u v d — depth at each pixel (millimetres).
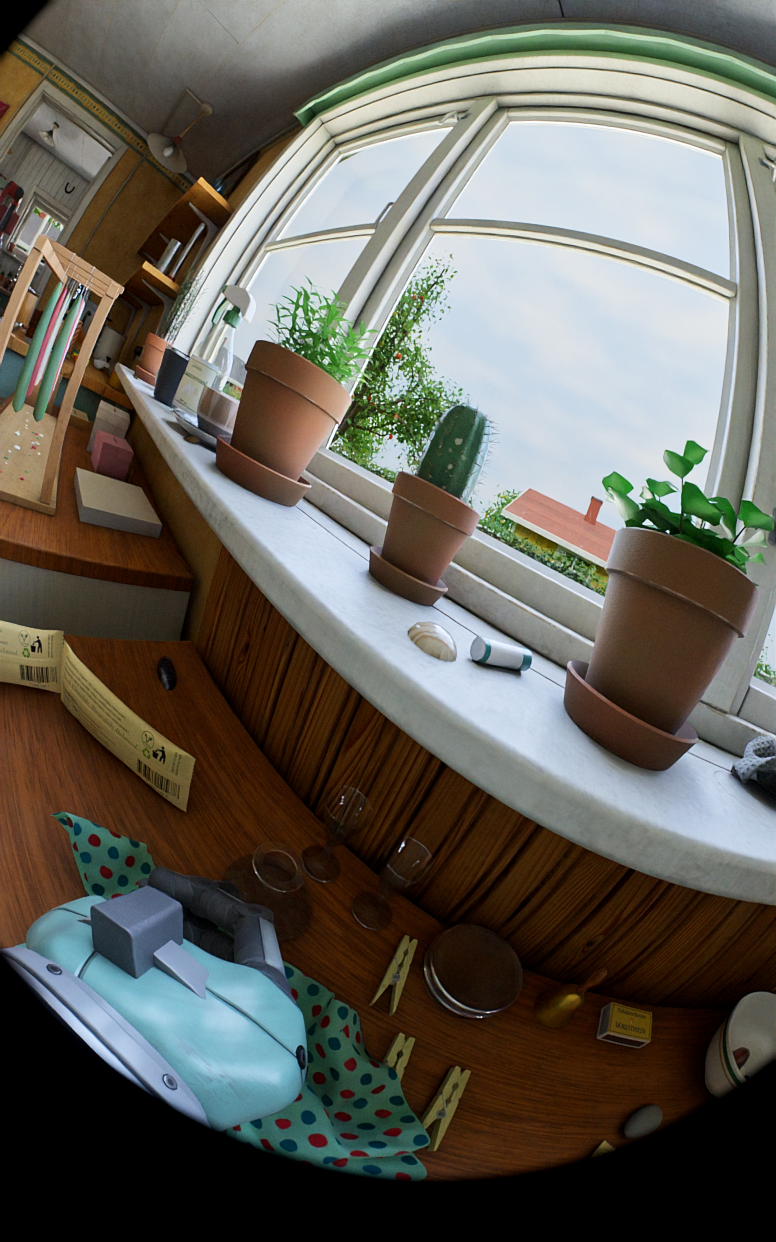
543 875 185
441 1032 77
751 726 196
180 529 488
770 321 245
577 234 410
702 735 217
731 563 138
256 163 993
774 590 234
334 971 108
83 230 890
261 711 325
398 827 241
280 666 324
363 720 275
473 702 143
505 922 183
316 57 603
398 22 459
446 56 494
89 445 468
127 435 792
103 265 1137
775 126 190
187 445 307
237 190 960
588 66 360
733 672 218
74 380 237
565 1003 92
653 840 82
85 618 261
